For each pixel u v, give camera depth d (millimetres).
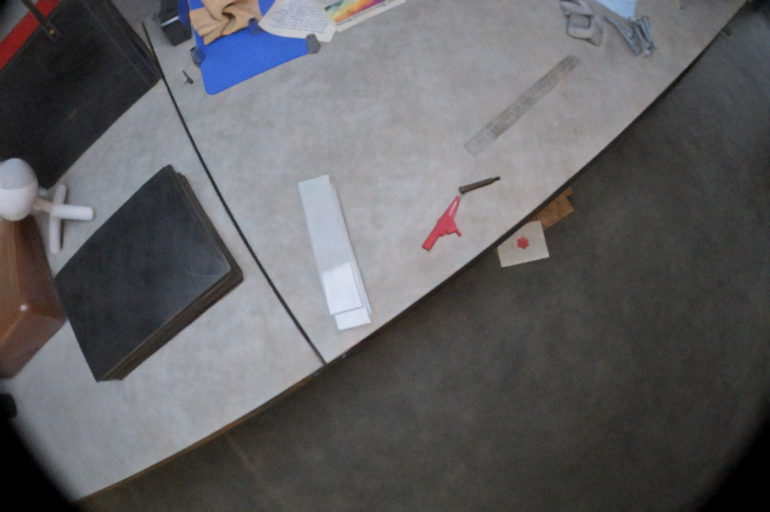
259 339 504
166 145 600
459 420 1168
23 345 428
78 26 409
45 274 494
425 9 680
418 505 1065
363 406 1189
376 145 590
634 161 1450
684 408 1113
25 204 400
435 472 1108
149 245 482
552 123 601
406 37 656
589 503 1021
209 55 653
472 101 613
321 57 645
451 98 615
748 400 1073
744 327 1194
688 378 1154
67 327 497
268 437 1148
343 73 633
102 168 590
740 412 1060
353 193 567
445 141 591
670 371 1172
